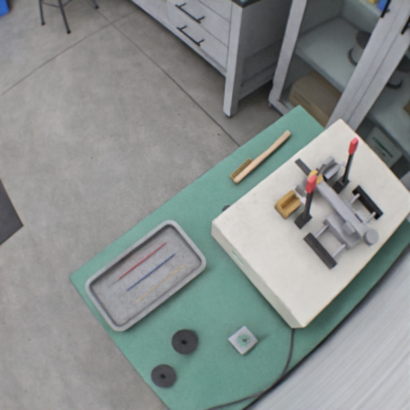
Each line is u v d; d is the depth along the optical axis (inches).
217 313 27.34
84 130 69.65
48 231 61.94
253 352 26.20
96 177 65.88
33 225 62.29
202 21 53.44
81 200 64.20
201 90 73.22
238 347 25.20
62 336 55.15
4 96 73.65
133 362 25.78
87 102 72.23
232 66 55.89
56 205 63.79
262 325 26.99
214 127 69.90
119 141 68.67
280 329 26.85
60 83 74.42
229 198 30.81
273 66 67.43
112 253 28.97
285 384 24.59
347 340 22.91
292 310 23.65
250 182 31.36
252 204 26.43
